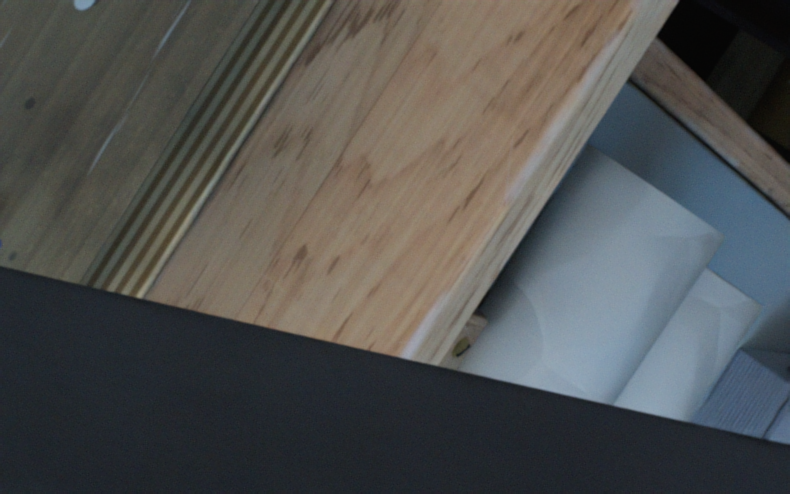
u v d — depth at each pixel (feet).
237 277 1.526
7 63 1.254
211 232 1.546
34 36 1.260
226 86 1.566
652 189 1.738
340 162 1.502
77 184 1.388
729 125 2.336
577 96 1.420
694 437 0.169
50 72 1.293
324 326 1.481
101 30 1.310
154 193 1.579
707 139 2.311
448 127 1.463
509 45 1.452
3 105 1.275
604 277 1.747
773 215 2.654
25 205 1.355
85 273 1.597
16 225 1.360
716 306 1.964
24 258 1.389
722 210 2.479
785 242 2.767
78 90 1.328
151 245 1.571
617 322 1.756
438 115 1.469
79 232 1.423
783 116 8.780
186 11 1.372
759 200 2.571
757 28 3.783
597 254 1.748
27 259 1.392
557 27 1.436
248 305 1.517
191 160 1.568
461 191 1.448
